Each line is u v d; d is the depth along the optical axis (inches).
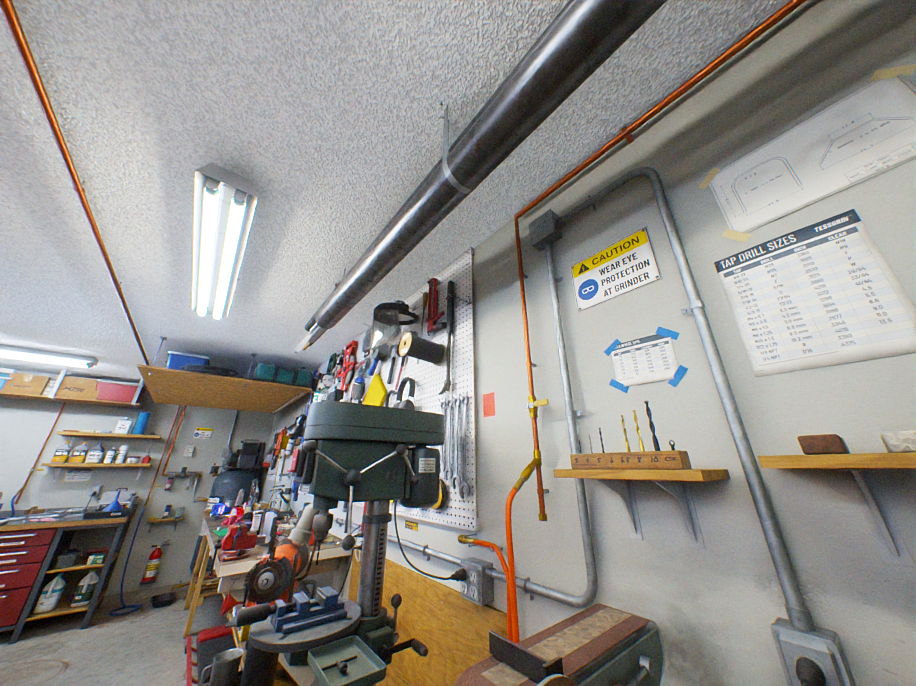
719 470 23.35
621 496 28.70
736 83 31.17
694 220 31.13
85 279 71.05
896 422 19.26
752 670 21.33
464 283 59.37
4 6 27.48
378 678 23.98
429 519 50.56
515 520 38.95
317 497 34.58
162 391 122.99
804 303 23.58
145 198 49.72
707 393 26.95
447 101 36.70
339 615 31.21
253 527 76.14
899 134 21.94
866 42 24.47
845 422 20.79
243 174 45.80
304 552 56.97
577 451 33.63
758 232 26.89
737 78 31.21
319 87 35.28
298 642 27.02
